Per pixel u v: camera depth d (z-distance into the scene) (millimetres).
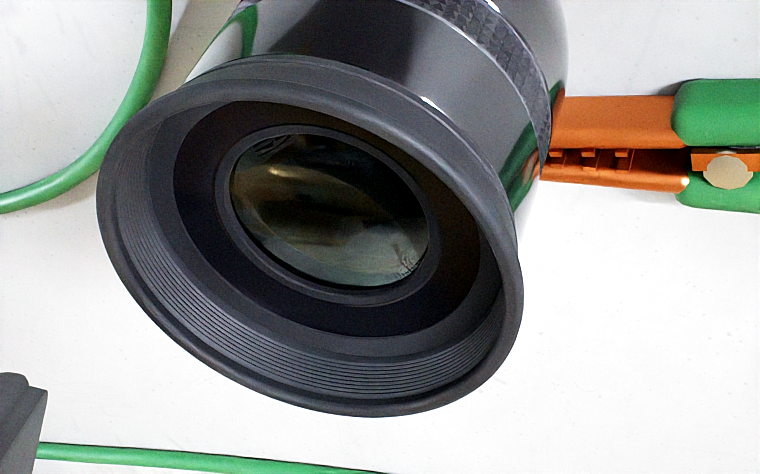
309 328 228
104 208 205
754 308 320
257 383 225
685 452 363
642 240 316
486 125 197
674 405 352
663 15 273
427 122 185
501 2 214
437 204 201
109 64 329
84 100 340
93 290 392
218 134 204
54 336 414
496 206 188
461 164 184
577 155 291
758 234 305
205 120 202
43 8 322
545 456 383
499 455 388
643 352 342
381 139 195
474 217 184
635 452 370
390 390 221
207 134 204
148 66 315
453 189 181
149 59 313
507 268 189
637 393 353
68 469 466
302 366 228
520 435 379
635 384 351
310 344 230
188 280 225
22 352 425
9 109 350
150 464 437
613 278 327
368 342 225
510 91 205
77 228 375
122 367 415
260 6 208
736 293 319
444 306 215
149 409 426
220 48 203
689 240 312
